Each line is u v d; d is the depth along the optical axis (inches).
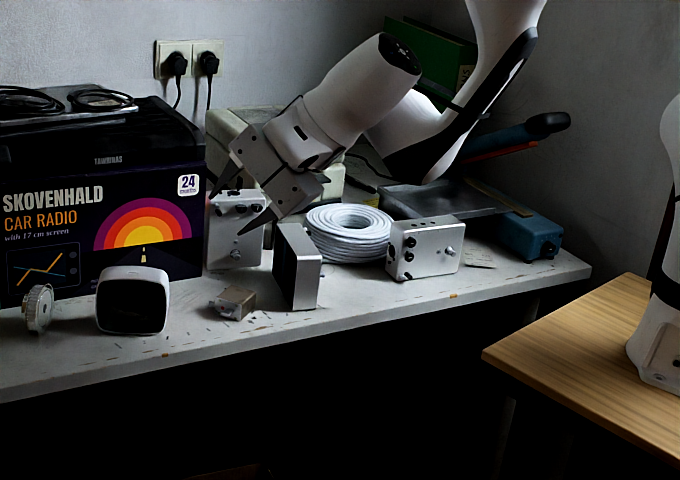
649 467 42.94
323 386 95.28
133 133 51.21
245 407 90.71
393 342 96.05
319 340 92.77
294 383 92.86
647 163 63.27
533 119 60.59
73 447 70.17
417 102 43.75
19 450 67.35
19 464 67.88
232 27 72.80
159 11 69.07
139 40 69.22
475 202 65.33
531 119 60.78
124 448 83.27
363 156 80.50
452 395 87.75
